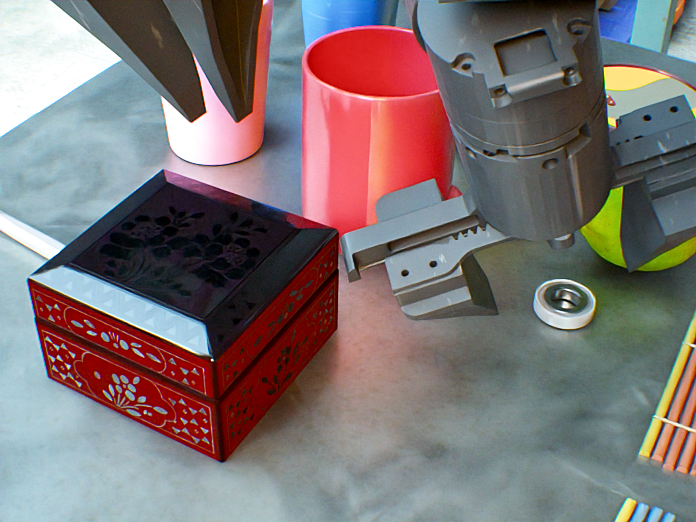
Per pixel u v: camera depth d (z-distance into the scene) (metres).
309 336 0.460
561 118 0.320
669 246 0.419
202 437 0.417
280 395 0.452
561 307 0.494
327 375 0.464
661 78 0.662
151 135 0.626
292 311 0.435
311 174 0.520
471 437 0.436
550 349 0.481
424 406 0.450
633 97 0.639
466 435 0.437
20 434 0.429
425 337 0.486
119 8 0.397
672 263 0.508
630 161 0.394
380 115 0.476
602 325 0.495
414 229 0.407
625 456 0.428
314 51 0.515
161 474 0.415
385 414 0.446
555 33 0.299
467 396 0.456
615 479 0.418
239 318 0.402
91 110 0.649
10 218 0.538
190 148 0.593
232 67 0.403
